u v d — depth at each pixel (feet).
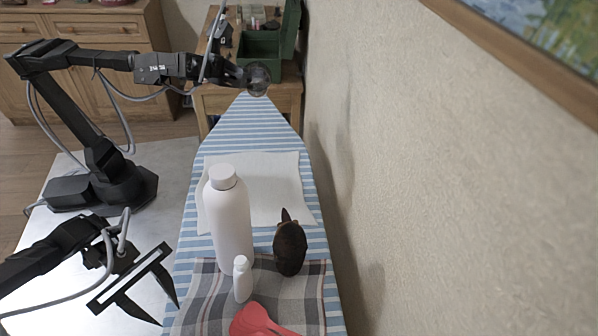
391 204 1.820
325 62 3.438
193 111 8.867
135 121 8.336
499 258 0.991
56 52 2.053
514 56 0.825
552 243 0.804
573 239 0.748
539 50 0.770
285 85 4.868
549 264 0.815
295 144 3.396
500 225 0.980
